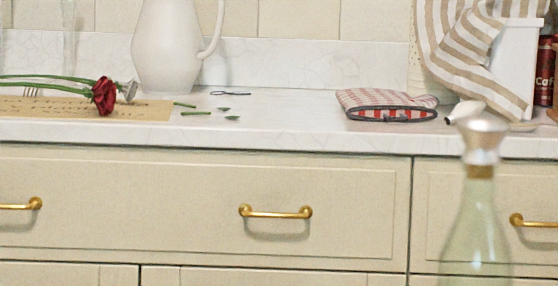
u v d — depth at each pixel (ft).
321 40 8.852
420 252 7.246
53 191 7.214
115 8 8.942
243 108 7.884
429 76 8.314
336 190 7.194
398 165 7.186
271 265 7.266
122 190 7.209
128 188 7.207
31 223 7.239
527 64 7.702
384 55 8.857
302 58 8.867
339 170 7.180
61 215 7.231
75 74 8.900
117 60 8.884
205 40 8.859
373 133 7.126
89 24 8.958
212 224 7.227
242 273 7.274
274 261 7.263
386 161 7.184
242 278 7.278
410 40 8.406
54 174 7.202
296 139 7.131
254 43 8.858
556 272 7.251
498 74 7.676
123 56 8.880
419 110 7.524
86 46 8.874
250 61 8.874
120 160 7.201
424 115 7.538
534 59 7.710
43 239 7.249
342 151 7.142
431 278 7.264
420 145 7.127
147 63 8.280
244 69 8.881
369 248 7.234
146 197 7.212
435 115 7.532
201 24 8.948
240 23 8.944
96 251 7.268
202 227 7.230
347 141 7.129
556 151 7.122
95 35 8.864
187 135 7.136
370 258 7.254
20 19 8.960
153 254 7.266
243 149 7.258
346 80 8.882
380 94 7.939
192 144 7.142
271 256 7.260
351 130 7.178
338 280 7.272
